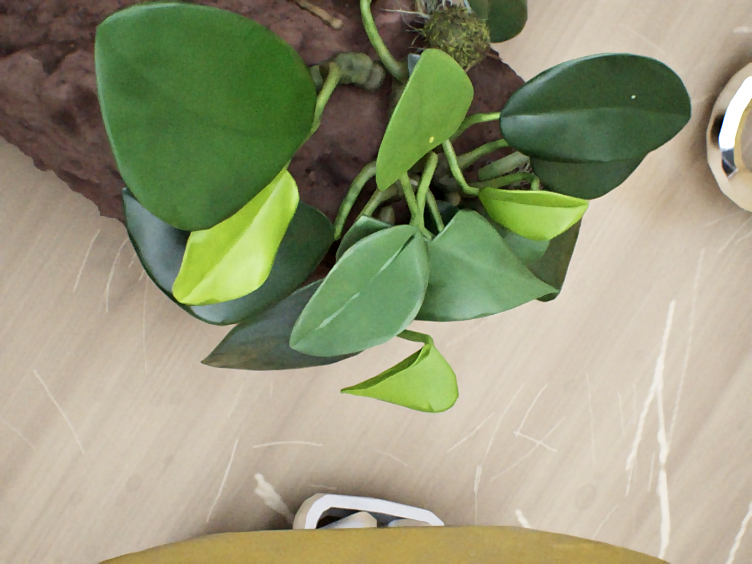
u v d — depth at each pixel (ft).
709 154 1.502
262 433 1.433
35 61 1.180
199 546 0.766
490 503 1.529
